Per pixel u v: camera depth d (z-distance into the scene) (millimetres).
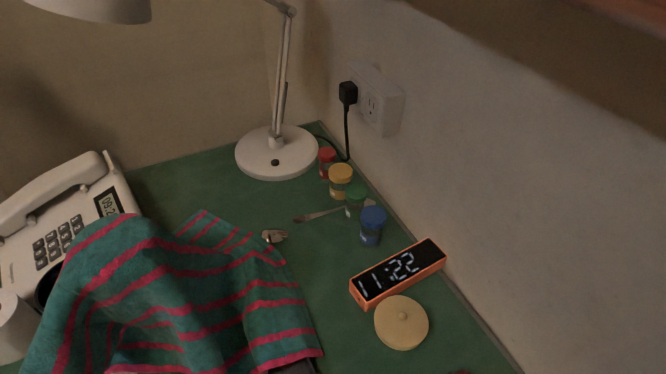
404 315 476
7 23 831
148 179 700
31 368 334
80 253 355
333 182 666
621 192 295
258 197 669
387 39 527
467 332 492
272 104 1251
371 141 666
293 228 618
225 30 1050
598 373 365
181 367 445
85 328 369
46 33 874
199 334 384
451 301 525
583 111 303
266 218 633
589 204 322
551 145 339
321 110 848
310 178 708
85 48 928
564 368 404
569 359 394
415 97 507
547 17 308
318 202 662
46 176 574
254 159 717
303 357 441
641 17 51
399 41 503
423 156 531
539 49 322
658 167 266
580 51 291
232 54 1102
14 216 551
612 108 282
